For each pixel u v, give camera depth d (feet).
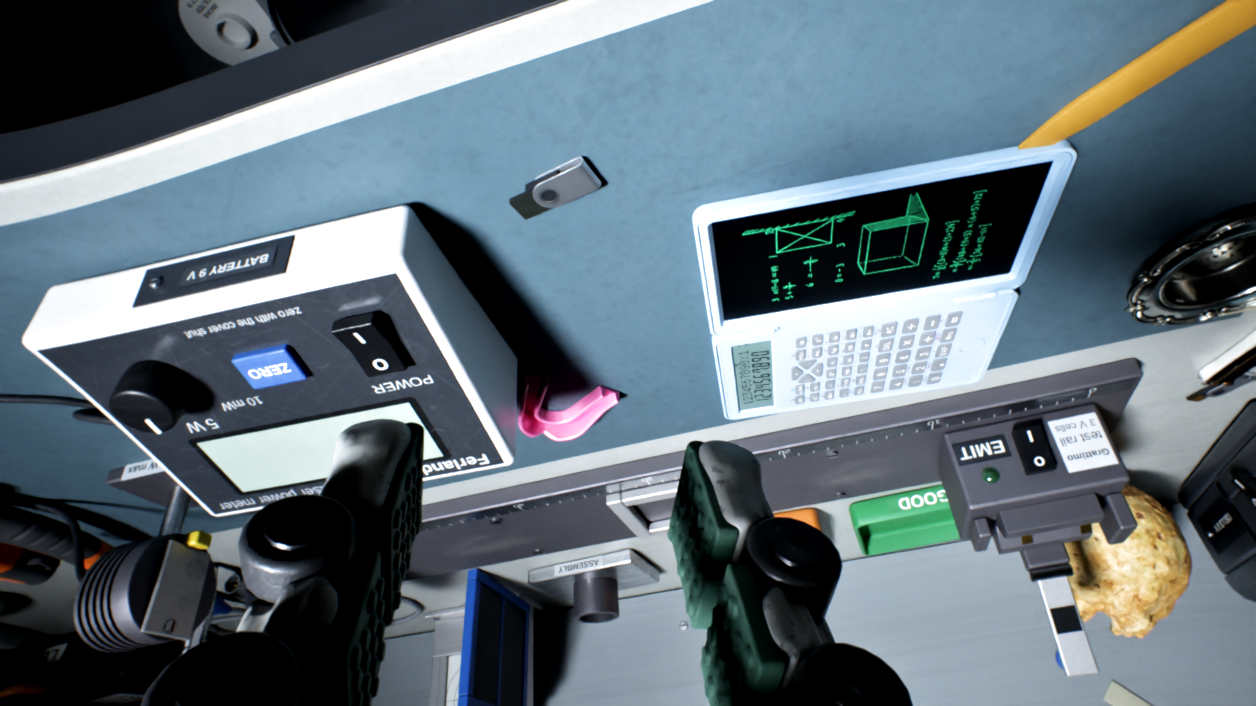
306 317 0.961
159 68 3.490
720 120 0.916
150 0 3.227
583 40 0.811
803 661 0.304
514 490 1.772
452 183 0.964
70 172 0.902
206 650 0.263
